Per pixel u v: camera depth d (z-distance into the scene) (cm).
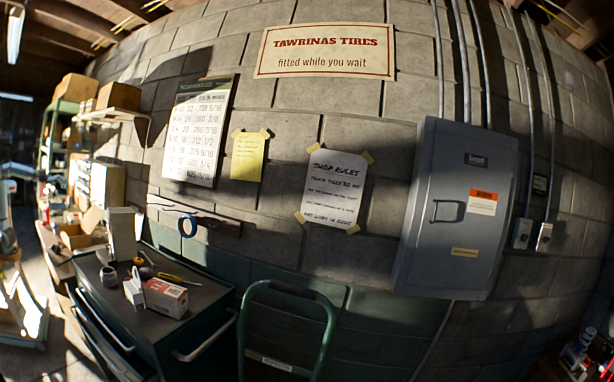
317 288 79.3
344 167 75.3
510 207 50.2
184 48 96.9
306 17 78.4
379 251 73.3
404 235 65.0
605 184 36.9
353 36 73.2
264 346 86.6
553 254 51.0
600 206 38.5
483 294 52.2
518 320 54.8
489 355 57.8
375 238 73.8
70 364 46.3
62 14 53.9
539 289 52.4
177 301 52.6
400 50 69.2
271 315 84.8
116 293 51.6
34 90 173.1
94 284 49.3
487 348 58.7
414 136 69.5
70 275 55.5
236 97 87.0
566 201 49.1
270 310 84.9
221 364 71.6
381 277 73.1
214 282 82.7
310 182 78.4
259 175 83.5
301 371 52.2
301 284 80.9
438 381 64.3
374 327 73.6
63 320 75.6
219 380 69.1
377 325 73.3
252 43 85.0
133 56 113.6
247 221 86.2
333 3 75.1
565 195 49.4
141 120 96.2
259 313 86.3
